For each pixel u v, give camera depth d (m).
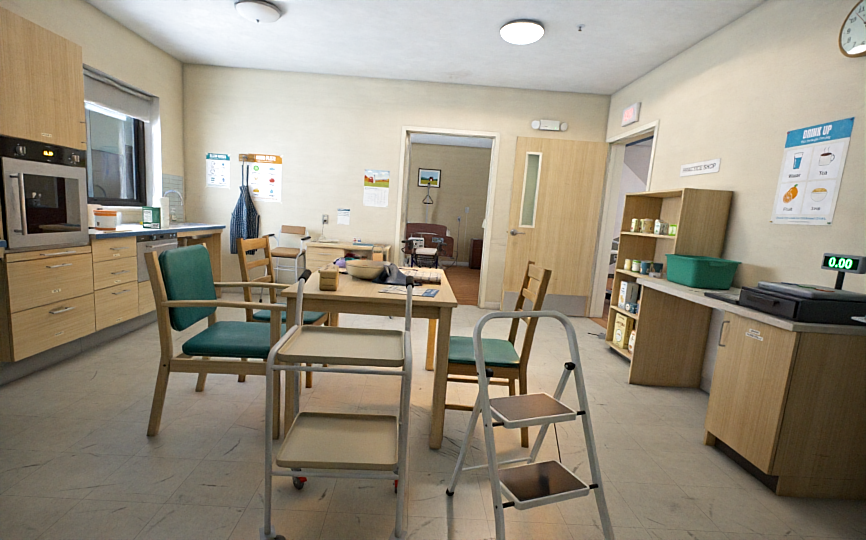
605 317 5.687
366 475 1.432
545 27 3.587
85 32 3.689
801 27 2.679
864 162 2.245
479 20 3.539
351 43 4.214
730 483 2.099
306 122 5.324
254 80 5.239
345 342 1.605
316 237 5.545
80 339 3.188
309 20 3.754
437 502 1.813
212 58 4.943
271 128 5.328
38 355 2.833
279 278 5.619
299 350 1.482
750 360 2.144
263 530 1.459
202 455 2.027
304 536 1.576
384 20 3.656
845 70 2.380
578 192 5.349
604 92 5.237
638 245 4.091
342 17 3.651
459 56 4.369
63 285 2.857
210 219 5.487
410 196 10.145
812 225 2.514
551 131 5.390
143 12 3.817
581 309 5.580
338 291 2.143
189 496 1.743
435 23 3.648
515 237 5.423
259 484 1.848
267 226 5.513
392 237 5.561
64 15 3.464
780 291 2.110
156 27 4.139
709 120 3.476
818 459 1.996
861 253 2.229
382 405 2.678
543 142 5.249
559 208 5.376
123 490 1.751
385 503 1.784
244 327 2.476
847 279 2.291
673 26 3.421
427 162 10.031
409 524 1.673
